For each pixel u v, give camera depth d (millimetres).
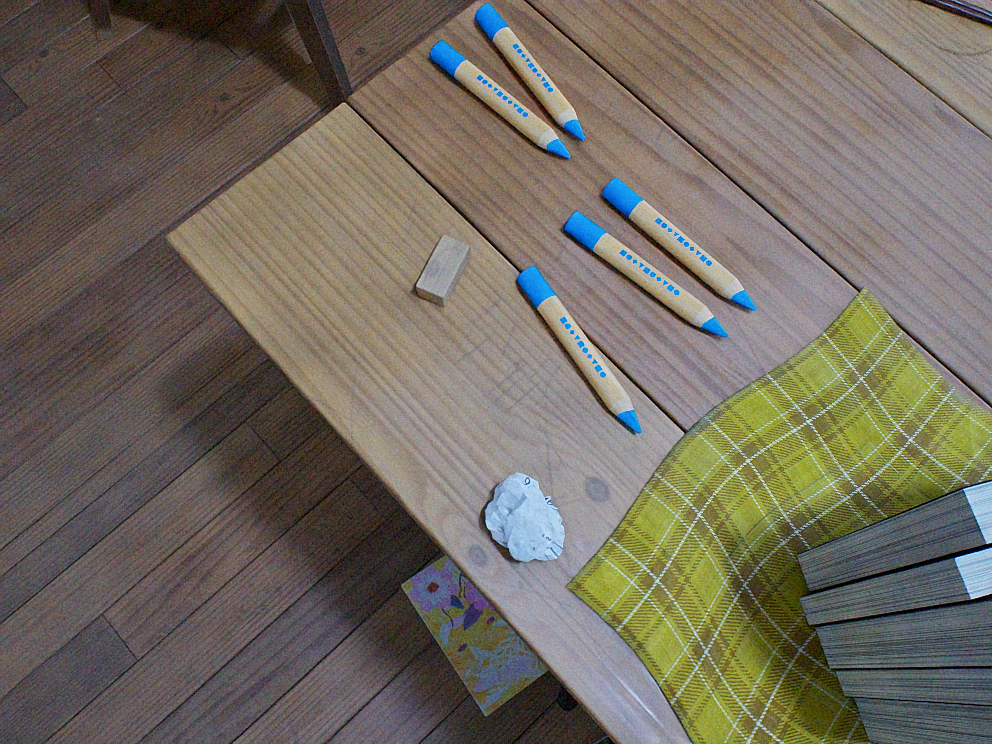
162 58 1505
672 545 513
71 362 1335
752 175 592
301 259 573
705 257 557
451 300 564
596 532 518
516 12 633
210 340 1346
